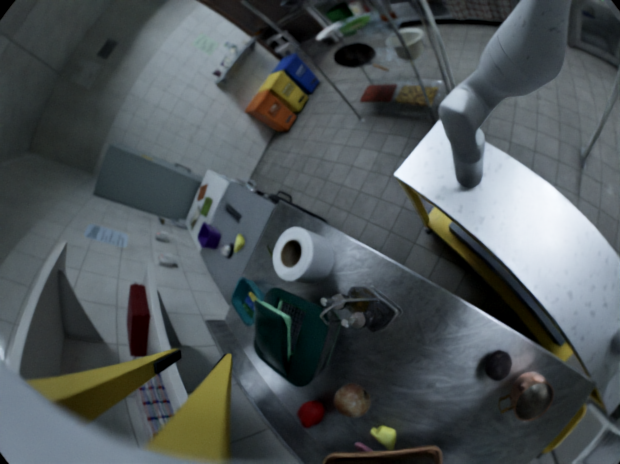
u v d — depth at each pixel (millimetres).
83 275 540
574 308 242
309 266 540
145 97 1512
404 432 347
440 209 596
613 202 372
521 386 192
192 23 1338
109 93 1192
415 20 1691
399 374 416
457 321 375
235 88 2152
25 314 106
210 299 1026
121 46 978
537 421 154
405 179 668
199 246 1401
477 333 338
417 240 1313
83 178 1229
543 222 356
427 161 628
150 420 190
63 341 273
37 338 123
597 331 160
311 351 457
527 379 193
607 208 416
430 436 305
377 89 1584
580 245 261
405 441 334
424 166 632
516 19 62
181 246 1401
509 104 966
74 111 976
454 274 1108
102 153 1440
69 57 576
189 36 1425
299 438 464
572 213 289
